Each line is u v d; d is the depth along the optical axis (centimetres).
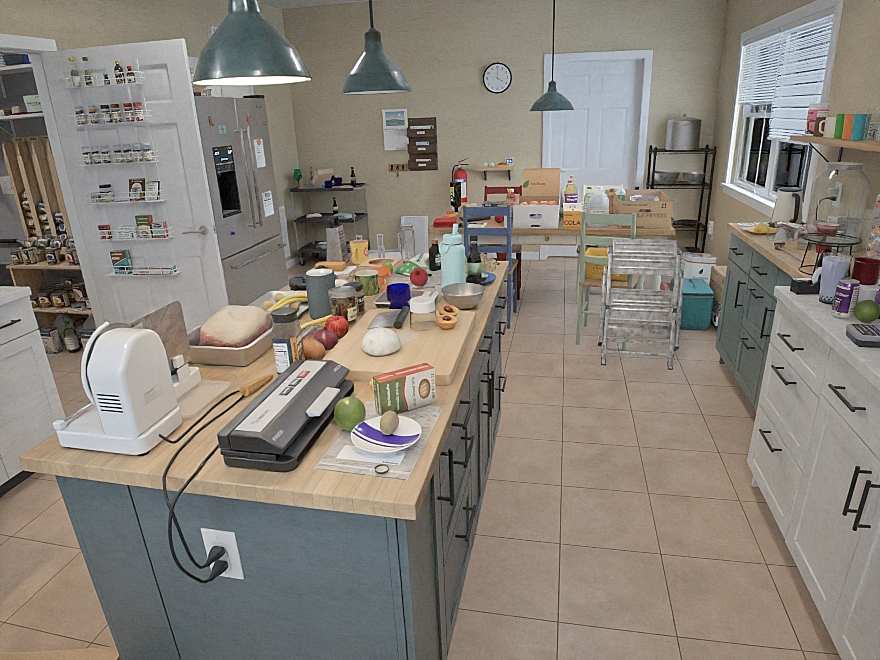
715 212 541.4
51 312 408.9
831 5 301.7
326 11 591.3
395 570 112.3
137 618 136.5
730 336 333.6
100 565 132.0
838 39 296.7
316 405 123.4
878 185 255.9
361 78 195.8
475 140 607.8
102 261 366.0
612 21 540.7
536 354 390.1
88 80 317.6
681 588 194.3
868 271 187.8
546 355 387.9
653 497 241.6
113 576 132.4
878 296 174.6
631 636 177.2
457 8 564.9
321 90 622.3
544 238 422.2
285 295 223.2
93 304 384.5
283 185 624.2
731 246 335.5
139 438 117.0
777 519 205.9
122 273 359.7
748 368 299.2
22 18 308.7
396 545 109.8
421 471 110.8
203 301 368.0
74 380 376.7
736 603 186.9
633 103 573.7
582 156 602.8
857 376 154.6
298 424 117.2
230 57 113.1
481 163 615.2
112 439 117.3
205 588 126.6
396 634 119.0
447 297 198.5
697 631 177.5
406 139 621.2
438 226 434.3
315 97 626.4
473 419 197.4
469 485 189.0
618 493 245.3
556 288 533.1
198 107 347.8
